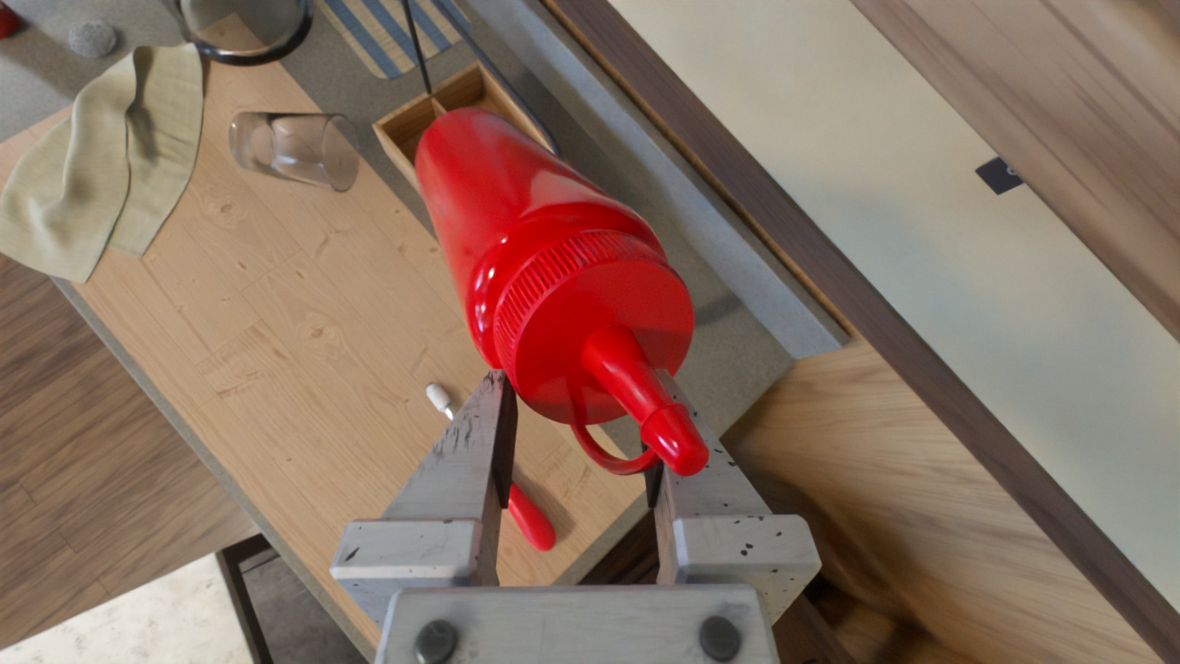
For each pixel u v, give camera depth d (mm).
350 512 543
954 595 825
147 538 1286
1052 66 71
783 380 779
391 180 619
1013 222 350
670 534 106
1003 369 441
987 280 395
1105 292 334
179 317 555
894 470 703
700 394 624
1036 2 68
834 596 1344
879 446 691
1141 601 492
